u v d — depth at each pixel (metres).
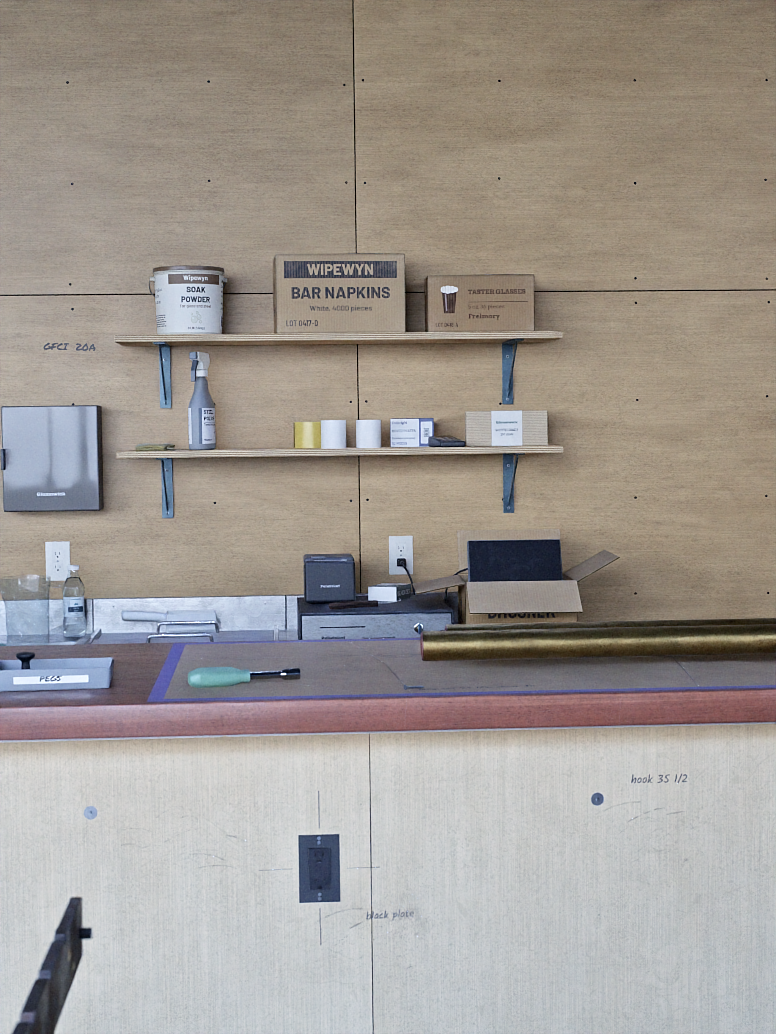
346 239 4.974
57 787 2.702
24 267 4.915
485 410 5.028
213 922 2.730
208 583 4.999
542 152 5.000
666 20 5.004
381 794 2.738
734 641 2.896
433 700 2.624
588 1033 2.781
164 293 4.739
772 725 2.776
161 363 4.809
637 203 5.026
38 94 4.893
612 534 5.073
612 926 2.775
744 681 2.738
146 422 4.962
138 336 4.688
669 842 2.774
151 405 4.961
